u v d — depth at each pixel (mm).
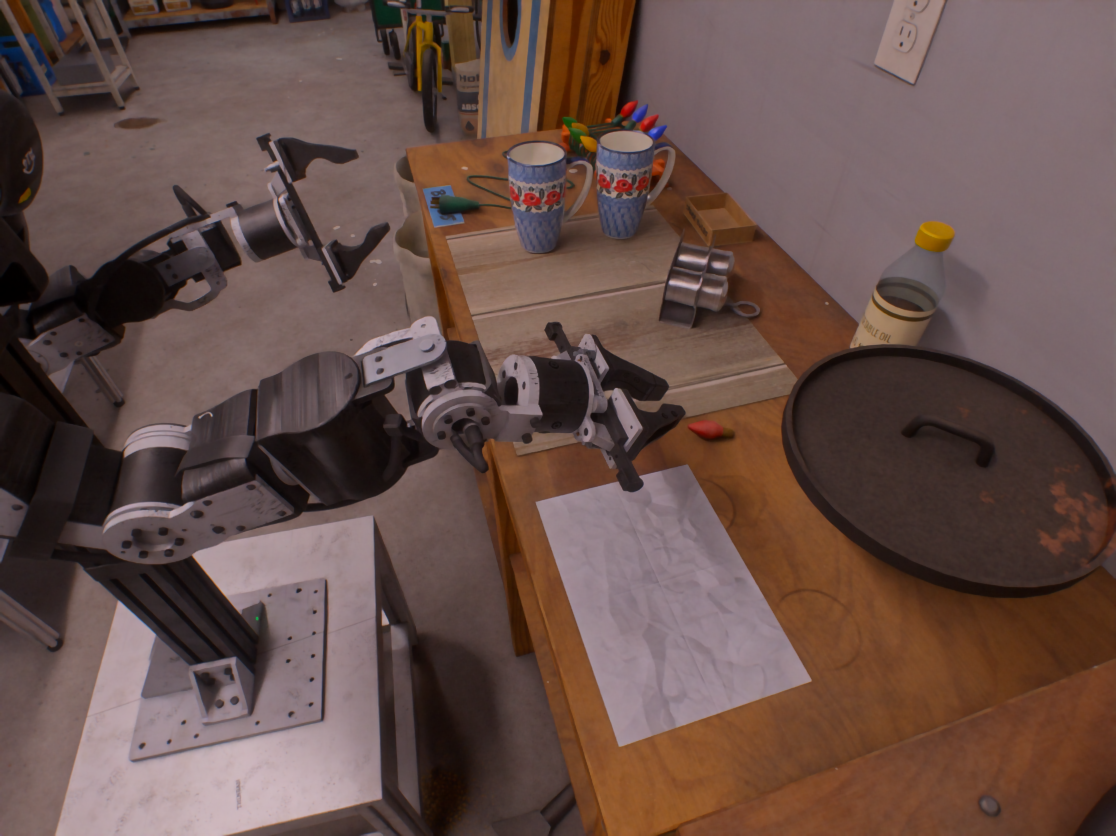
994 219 607
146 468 407
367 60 4292
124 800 774
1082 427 564
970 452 512
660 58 1210
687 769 456
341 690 871
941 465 502
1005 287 611
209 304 2304
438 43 4347
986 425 535
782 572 568
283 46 4546
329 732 832
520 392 437
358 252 695
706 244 964
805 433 534
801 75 832
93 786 785
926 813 316
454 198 1020
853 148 769
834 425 539
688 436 686
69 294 619
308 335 2172
